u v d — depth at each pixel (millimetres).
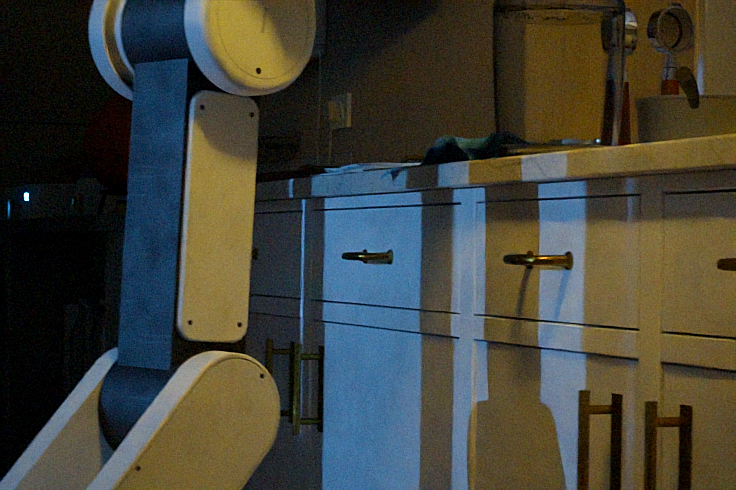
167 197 1985
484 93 3383
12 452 5033
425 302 2366
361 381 2590
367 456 2562
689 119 2114
